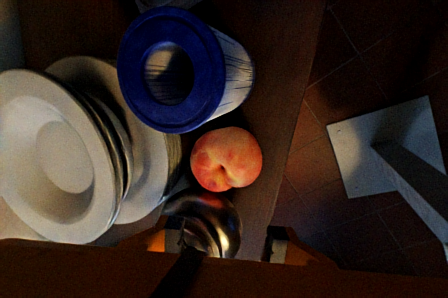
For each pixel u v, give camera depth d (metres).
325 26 1.076
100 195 0.270
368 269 1.337
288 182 1.345
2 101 0.283
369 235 1.281
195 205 0.313
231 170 0.277
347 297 0.080
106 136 0.252
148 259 0.089
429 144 1.065
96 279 0.077
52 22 0.390
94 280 0.077
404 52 1.011
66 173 0.324
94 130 0.242
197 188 0.339
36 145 0.329
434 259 1.208
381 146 1.085
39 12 0.393
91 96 0.286
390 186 1.166
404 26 0.986
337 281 0.087
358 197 1.243
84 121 0.244
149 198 0.355
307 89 1.175
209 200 0.317
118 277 0.079
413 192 0.704
